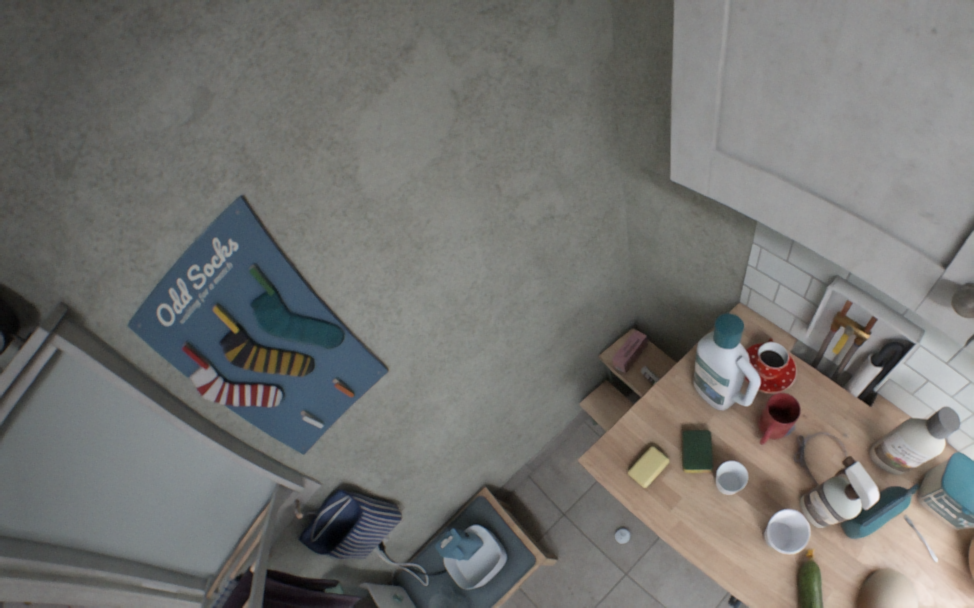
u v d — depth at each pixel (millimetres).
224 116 164
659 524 728
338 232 476
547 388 1393
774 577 675
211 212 219
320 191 403
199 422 281
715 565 686
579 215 1012
